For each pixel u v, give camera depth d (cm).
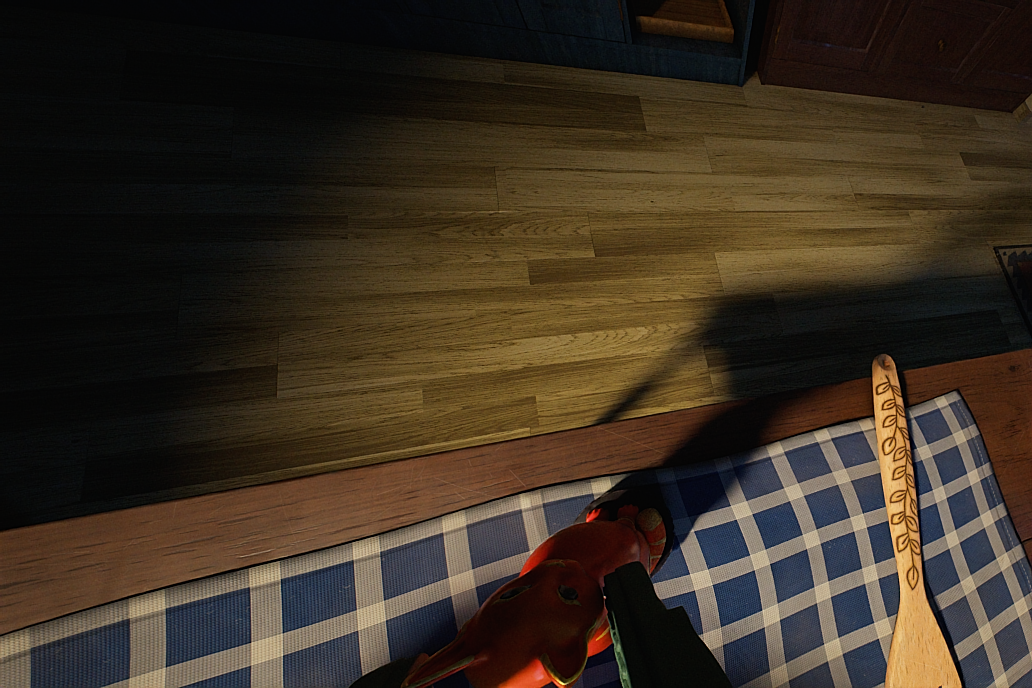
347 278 79.7
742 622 17.6
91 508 60.7
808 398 22.0
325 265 79.2
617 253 98.4
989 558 22.2
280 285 76.1
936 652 19.1
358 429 73.1
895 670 18.3
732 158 118.0
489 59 103.8
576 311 91.2
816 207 122.1
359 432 73.0
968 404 25.2
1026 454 25.4
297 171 82.7
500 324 85.6
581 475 17.6
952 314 125.7
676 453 19.0
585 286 93.5
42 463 60.6
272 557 14.0
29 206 68.8
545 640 7.2
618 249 98.7
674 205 107.3
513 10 93.5
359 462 71.8
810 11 109.6
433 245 86.3
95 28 79.6
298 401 71.8
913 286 124.3
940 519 22.1
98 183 72.5
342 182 84.6
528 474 17.0
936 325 122.4
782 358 103.3
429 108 95.1
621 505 16.5
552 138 102.4
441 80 98.1
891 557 20.6
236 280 74.3
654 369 92.6
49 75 75.1
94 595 12.6
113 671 12.1
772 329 104.9
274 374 71.9
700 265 104.2
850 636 18.8
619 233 100.1
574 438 17.9
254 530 14.0
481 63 102.7
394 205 86.4
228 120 81.7
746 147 120.9
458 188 91.5
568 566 8.6
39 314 65.3
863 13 113.2
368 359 76.7
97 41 79.0
